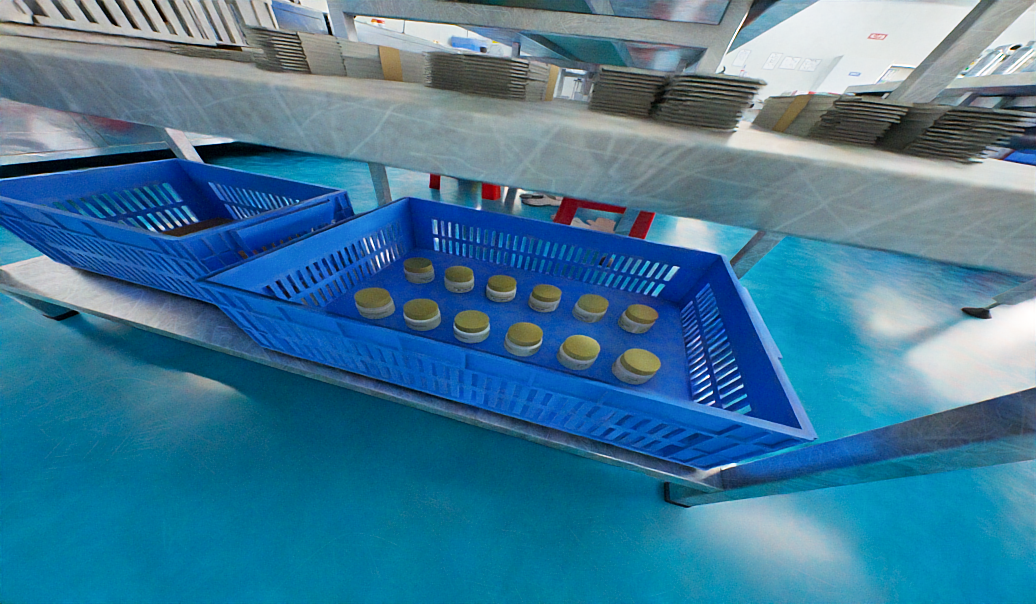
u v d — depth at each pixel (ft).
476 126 0.366
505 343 1.500
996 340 2.933
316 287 1.561
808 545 1.356
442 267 2.125
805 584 1.241
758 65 21.919
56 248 1.639
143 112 0.483
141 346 1.865
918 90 1.049
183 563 1.106
